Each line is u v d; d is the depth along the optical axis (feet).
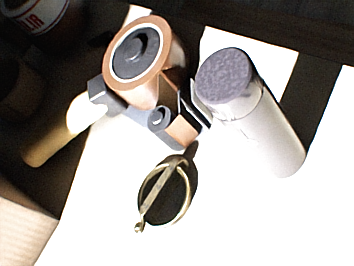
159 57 1.713
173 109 1.720
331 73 1.498
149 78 1.693
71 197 1.885
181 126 1.579
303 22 4.502
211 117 1.679
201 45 1.865
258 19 4.825
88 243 1.732
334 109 1.438
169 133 1.566
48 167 2.041
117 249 1.649
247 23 4.883
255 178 1.478
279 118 1.208
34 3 2.107
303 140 1.448
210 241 1.468
